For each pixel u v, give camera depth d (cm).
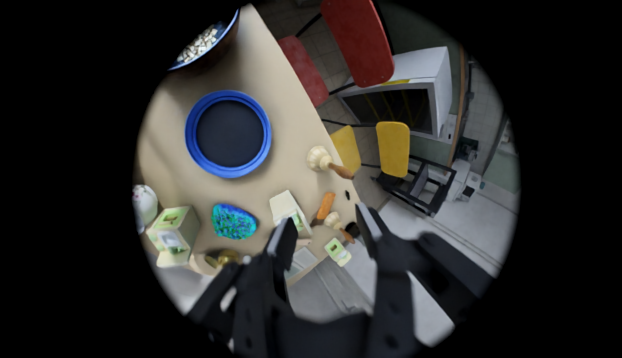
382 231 6.3
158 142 13.1
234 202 28.3
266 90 22.0
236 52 15.0
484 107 82.5
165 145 14.4
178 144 16.2
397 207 237.5
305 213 44.0
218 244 29.5
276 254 6.2
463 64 53.5
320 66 83.2
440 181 170.9
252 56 17.0
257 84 20.5
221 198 26.0
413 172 195.1
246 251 36.4
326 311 72.0
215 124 19.1
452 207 176.9
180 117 14.5
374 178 179.8
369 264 193.5
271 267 5.3
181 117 14.7
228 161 23.7
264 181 31.0
